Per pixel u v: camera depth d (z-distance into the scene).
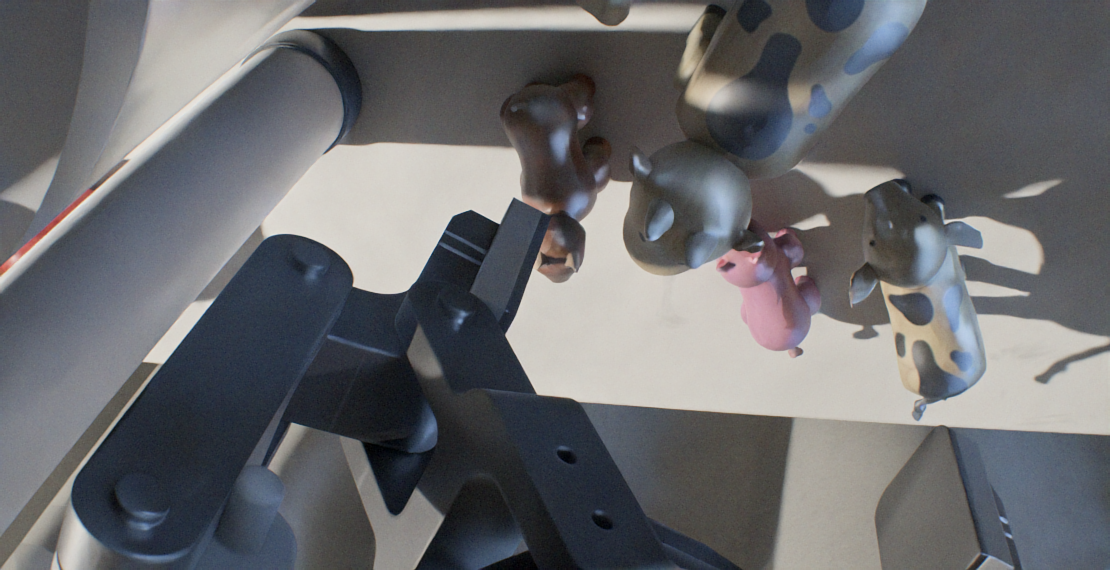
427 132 0.410
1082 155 0.358
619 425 0.779
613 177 0.403
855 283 0.315
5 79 0.125
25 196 0.133
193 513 0.095
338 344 0.135
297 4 0.205
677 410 0.829
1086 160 0.358
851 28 0.284
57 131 0.127
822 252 0.399
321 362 0.136
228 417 0.107
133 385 0.878
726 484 0.753
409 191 0.424
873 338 0.412
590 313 0.434
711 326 0.425
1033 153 0.362
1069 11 0.335
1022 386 0.408
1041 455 0.735
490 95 0.397
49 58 0.122
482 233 0.173
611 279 0.424
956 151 0.369
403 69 0.399
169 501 0.092
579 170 0.369
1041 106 0.353
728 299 0.418
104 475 0.093
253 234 0.451
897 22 0.285
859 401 0.428
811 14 0.285
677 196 0.311
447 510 0.125
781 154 0.312
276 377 0.115
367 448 0.144
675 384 0.442
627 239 0.334
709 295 0.419
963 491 0.170
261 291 0.126
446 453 0.127
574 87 0.367
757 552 0.674
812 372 0.426
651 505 0.740
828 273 0.403
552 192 0.367
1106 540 0.674
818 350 0.420
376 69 0.401
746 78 0.302
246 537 0.102
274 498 0.101
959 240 0.308
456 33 0.388
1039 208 0.371
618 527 0.113
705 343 0.430
